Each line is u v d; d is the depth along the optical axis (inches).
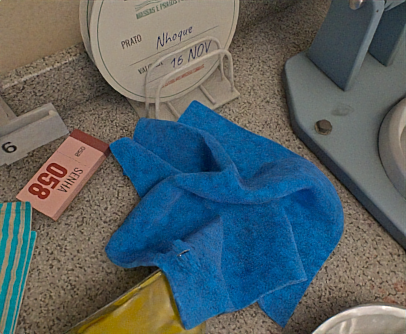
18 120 11.06
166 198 13.12
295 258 12.77
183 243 10.78
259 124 16.88
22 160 15.52
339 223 14.18
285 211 14.63
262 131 16.70
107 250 13.19
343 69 16.17
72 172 14.75
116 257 12.82
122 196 14.87
